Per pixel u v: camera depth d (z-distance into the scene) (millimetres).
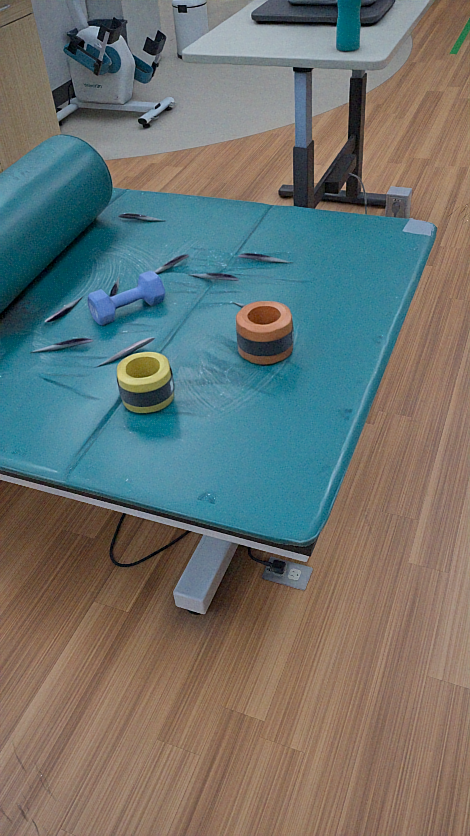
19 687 1653
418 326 2605
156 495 1319
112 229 2118
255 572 1848
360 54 2214
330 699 1582
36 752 1538
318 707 1570
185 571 1754
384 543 1889
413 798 1419
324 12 2492
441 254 2974
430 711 1547
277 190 3538
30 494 2109
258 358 1563
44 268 1890
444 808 1402
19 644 1737
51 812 1445
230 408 1482
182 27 5170
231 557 1836
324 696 1588
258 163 3801
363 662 1642
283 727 1542
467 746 1487
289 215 2111
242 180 3654
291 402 1482
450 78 4606
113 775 1491
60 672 1675
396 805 1412
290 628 1720
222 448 1396
